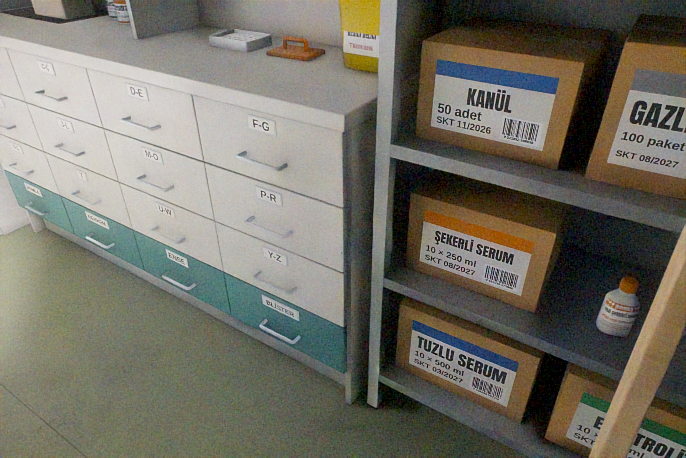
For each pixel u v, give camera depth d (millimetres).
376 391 1466
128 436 1436
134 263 1849
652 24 866
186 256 1610
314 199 1158
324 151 1067
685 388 943
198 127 1265
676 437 1043
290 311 1423
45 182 1948
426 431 1446
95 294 1957
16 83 1694
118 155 1547
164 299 1931
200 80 1165
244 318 1591
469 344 1246
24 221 2370
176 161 1389
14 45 1551
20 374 1626
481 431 1292
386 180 1075
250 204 1296
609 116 826
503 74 892
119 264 2096
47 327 1806
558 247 1135
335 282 1255
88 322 1827
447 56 935
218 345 1730
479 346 1231
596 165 875
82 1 1800
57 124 1671
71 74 1477
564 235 1225
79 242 2222
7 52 1630
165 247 1659
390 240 1188
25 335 1773
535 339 1057
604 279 1216
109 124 1491
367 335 1463
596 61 916
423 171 1450
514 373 1212
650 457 1103
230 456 1383
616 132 833
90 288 1988
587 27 1091
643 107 794
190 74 1206
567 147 940
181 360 1674
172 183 1453
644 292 1175
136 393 1562
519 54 861
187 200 1452
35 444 1416
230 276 1519
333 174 1085
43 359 1679
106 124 1500
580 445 1198
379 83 972
